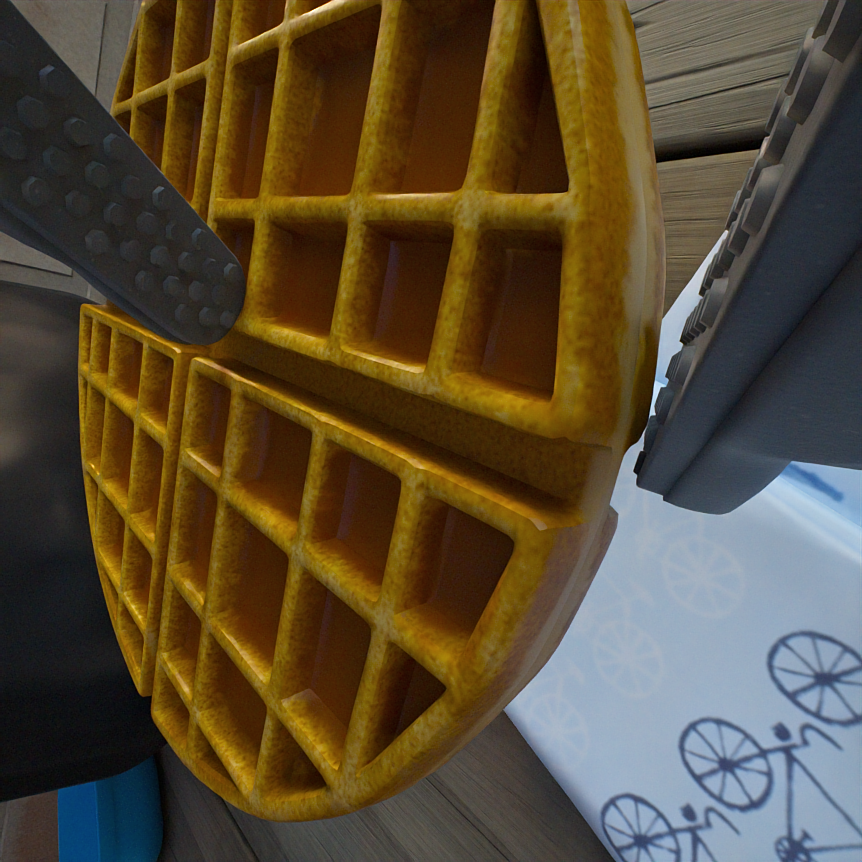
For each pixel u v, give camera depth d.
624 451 0.054
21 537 0.187
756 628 0.122
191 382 0.107
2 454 0.208
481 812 0.188
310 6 0.081
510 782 0.180
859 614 0.109
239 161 0.100
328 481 0.077
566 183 0.054
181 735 0.114
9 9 0.052
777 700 0.119
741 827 0.120
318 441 0.075
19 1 0.402
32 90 0.055
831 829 0.111
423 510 0.062
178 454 0.117
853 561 0.110
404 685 0.070
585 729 0.145
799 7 0.138
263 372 0.100
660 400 0.052
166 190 0.072
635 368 0.052
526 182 0.057
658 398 0.059
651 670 0.137
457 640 0.061
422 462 0.062
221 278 0.086
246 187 0.101
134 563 0.138
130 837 0.343
